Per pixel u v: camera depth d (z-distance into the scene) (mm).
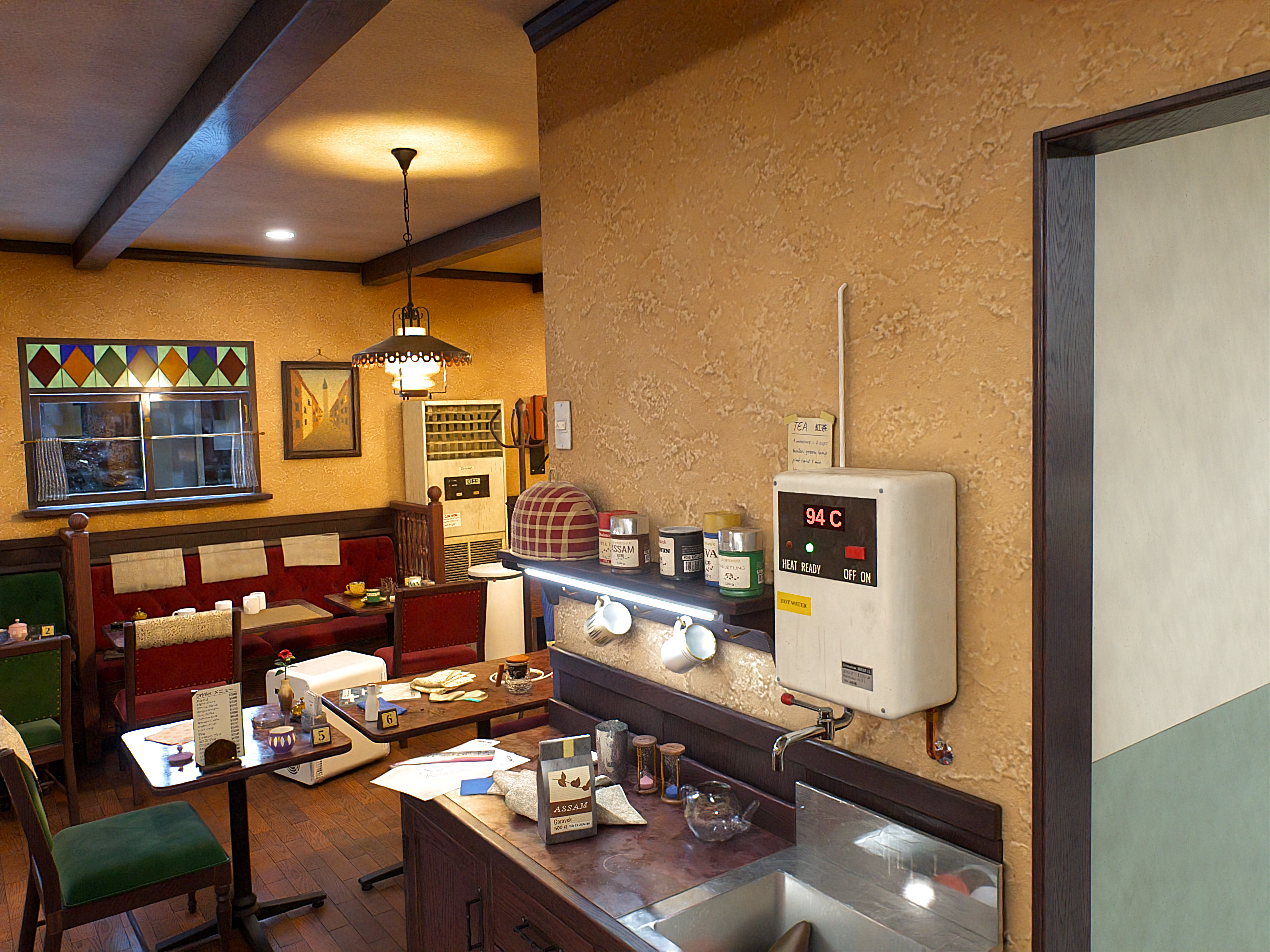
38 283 5076
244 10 2239
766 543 1825
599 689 2317
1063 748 1406
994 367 1411
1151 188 1533
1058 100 1308
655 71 2011
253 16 2208
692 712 2008
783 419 1760
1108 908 1538
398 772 2168
